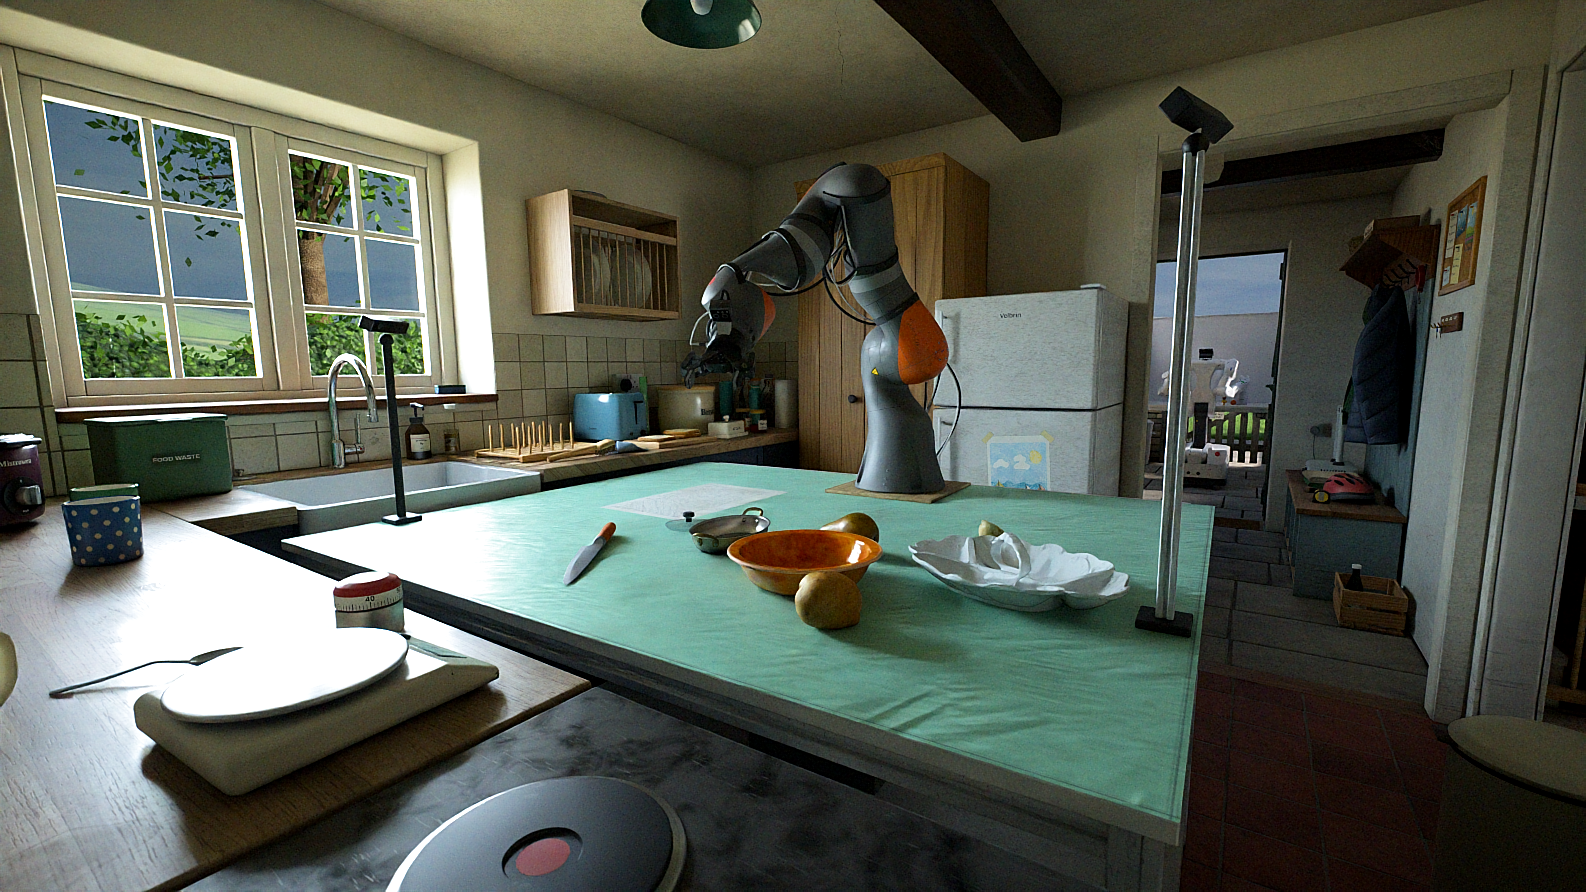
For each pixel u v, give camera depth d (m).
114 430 1.394
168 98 1.842
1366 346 3.249
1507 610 1.999
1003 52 2.050
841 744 0.660
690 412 2.828
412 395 2.334
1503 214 1.992
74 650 0.678
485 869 0.364
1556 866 1.105
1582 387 1.872
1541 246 1.882
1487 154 2.407
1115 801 0.506
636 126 2.891
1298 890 1.512
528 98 2.466
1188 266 0.784
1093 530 1.337
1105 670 0.724
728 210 3.420
